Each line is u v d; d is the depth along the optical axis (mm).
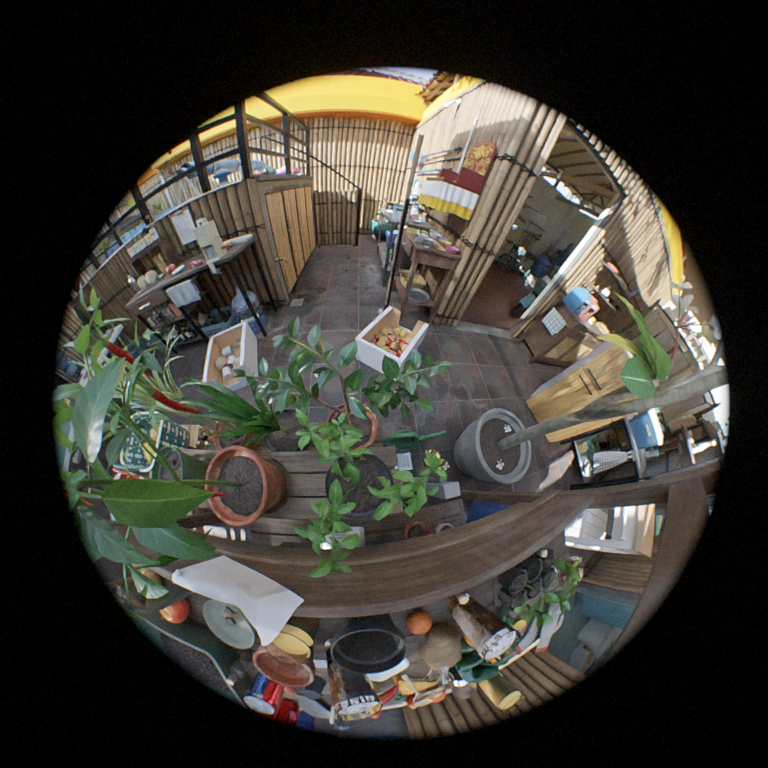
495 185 501
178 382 1053
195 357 1195
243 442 556
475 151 416
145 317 841
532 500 423
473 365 1644
